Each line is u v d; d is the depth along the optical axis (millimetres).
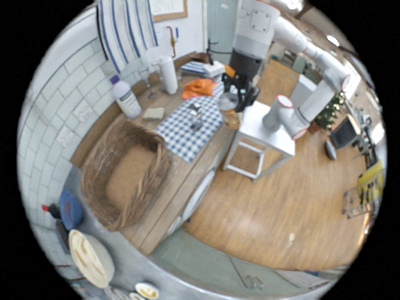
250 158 1393
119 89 370
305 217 990
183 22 467
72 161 352
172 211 352
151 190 334
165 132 483
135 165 415
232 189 1241
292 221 1004
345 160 1268
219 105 326
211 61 188
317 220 922
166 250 451
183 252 541
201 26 611
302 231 910
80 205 308
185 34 578
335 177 1153
